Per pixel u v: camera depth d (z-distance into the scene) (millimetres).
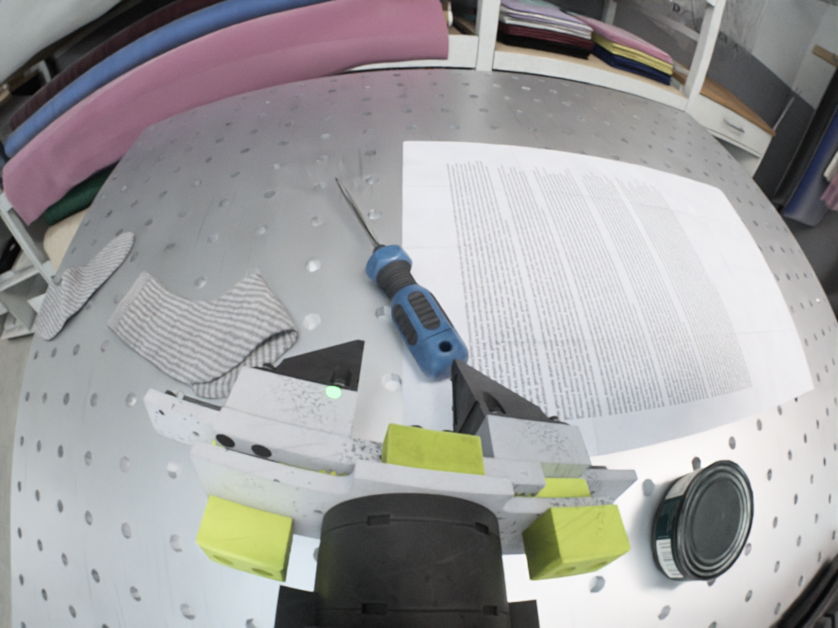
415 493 90
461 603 66
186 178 349
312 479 93
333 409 116
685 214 339
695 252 305
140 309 235
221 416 98
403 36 533
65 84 393
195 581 146
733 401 216
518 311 257
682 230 322
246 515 97
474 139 382
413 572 71
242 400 107
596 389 225
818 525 126
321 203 315
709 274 290
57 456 167
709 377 229
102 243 296
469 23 737
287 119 413
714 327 255
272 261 277
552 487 120
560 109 454
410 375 229
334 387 124
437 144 372
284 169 346
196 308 247
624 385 227
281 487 90
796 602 89
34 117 371
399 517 83
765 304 275
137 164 386
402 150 364
